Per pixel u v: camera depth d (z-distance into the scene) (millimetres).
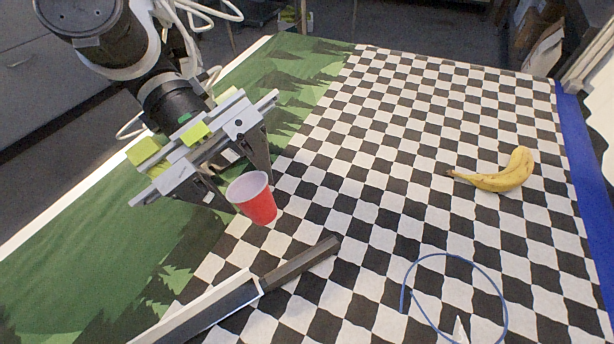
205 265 396
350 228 431
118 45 218
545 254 398
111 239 429
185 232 435
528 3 2000
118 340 339
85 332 345
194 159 289
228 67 781
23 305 368
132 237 431
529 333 333
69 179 1519
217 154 534
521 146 511
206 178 295
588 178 491
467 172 502
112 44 214
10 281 389
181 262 403
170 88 271
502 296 358
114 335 342
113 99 2021
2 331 348
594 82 645
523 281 373
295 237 423
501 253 400
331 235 404
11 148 1614
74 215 460
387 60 770
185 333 330
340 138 568
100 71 239
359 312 352
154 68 274
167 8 255
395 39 2587
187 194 277
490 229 425
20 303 369
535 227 426
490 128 580
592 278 374
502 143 550
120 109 1938
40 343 338
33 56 1491
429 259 396
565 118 601
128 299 370
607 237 416
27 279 390
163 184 270
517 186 455
